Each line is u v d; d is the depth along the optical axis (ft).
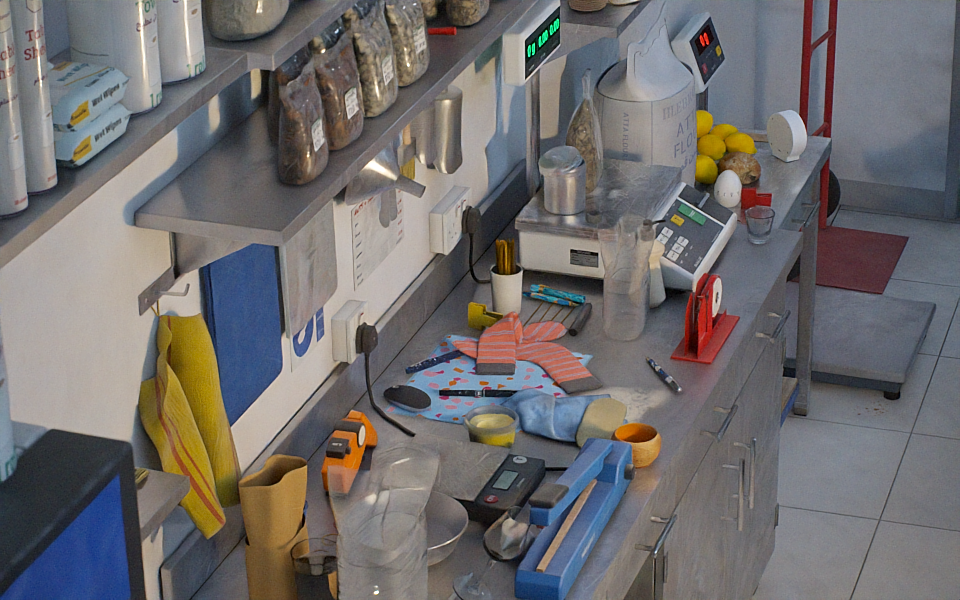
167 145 12.241
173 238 12.417
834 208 24.248
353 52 13.442
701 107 21.232
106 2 10.067
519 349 15.556
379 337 15.229
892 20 23.866
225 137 12.830
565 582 12.887
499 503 13.651
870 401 21.041
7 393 6.838
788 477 19.896
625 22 17.409
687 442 14.621
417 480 13.844
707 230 16.735
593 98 17.928
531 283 16.494
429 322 15.987
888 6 23.822
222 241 12.340
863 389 21.242
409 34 13.362
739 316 15.989
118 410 12.104
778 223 18.368
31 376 11.207
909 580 18.446
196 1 10.602
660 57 18.047
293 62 12.676
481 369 15.319
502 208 17.206
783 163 19.416
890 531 19.097
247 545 12.678
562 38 17.649
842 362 21.061
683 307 16.124
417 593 13.053
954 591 18.289
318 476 14.199
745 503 16.989
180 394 12.394
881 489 19.687
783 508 19.454
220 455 12.634
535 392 14.986
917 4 23.711
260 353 13.483
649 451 14.137
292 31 11.634
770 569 18.638
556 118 18.400
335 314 14.668
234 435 13.498
